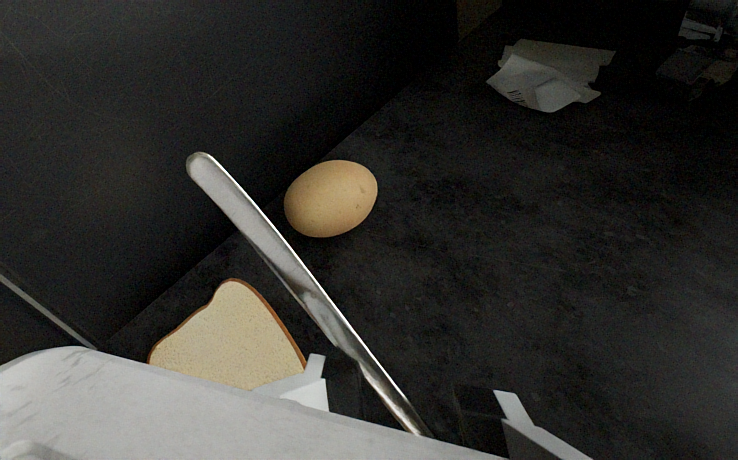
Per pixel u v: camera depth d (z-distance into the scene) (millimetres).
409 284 288
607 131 311
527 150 326
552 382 221
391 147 384
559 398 215
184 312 344
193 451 73
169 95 349
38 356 108
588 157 302
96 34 301
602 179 287
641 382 207
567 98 336
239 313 311
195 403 87
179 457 71
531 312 247
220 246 380
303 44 403
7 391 91
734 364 199
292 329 297
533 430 87
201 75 358
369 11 432
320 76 430
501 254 278
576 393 214
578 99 339
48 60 291
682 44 300
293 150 450
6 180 306
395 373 252
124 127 339
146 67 330
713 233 240
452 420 226
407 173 356
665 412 197
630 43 362
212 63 359
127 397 90
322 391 109
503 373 232
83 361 107
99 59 309
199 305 343
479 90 392
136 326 353
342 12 414
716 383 197
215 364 290
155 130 355
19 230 325
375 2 432
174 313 347
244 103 393
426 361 250
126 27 310
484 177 324
